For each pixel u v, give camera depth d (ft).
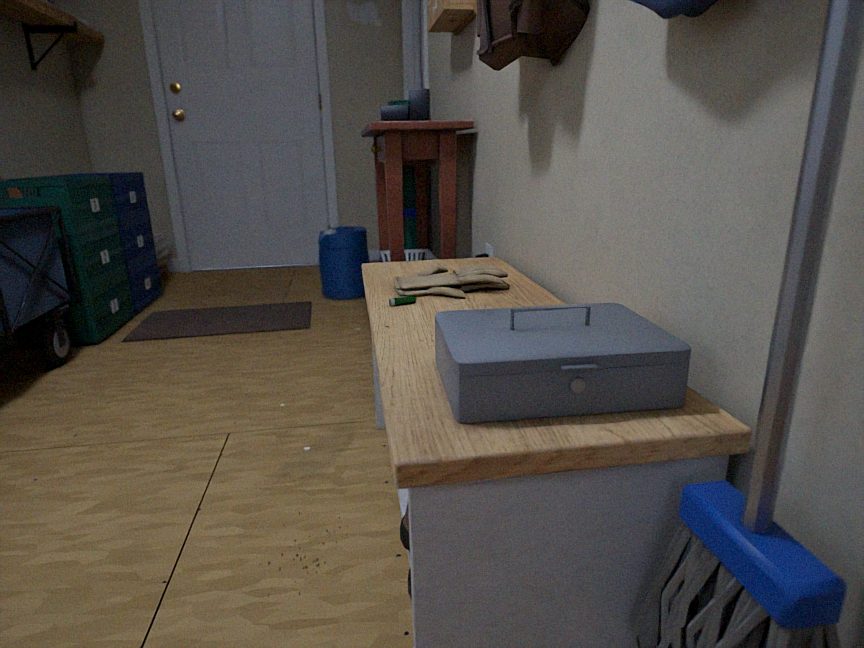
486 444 1.737
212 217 11.617
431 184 8.545
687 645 1.624
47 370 6.501
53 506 3.957
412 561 1.833
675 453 1.779
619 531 1.920
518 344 1.947
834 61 1.155
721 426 1.817
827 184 1.217
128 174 8.661
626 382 1.888
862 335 1.448
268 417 5.224
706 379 2.108
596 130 2.889
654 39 2.310
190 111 10.977
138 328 7.952
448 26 5.777
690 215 2.142
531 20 2.875
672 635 1.707
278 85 11.073
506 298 3.428
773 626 1.369
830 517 1.584
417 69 10.721
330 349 6.993
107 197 7.855
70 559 3.430
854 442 1.492
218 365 6.541
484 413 1.862
